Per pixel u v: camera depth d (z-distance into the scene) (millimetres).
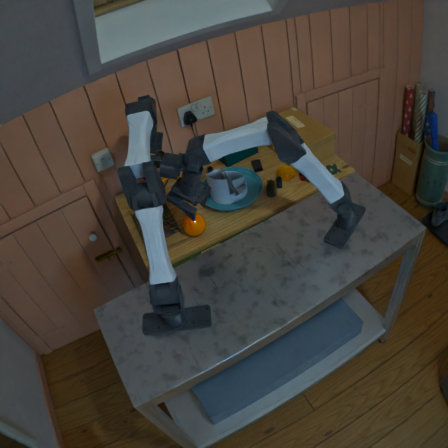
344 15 1548
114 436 1589
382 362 1646
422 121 2001
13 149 1267
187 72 1419
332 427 1479
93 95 1304
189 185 1139
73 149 1392
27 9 691
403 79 1973
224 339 1023
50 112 1260
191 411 1505
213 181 1369
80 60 1072
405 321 1768
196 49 1375
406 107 2045
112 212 1650
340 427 1470
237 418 1454
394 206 1255
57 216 1512
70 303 1824
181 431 1221
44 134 1298
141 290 1186
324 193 1114
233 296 1118
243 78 1545
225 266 1201
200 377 978
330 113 1862
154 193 958
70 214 1537
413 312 1792
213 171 1392
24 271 1583
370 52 1748
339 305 1640
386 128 2158
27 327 1780
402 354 1649
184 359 997
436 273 1921
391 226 1196
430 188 2131
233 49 1441
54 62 997
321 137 1452
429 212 2237
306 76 1677
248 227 1394
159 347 1034
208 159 1047
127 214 1497
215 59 1436
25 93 1078
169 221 1392
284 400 1487
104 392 1766
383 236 1174
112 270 1827
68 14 801
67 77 1136
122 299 1172
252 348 1017
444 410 1392
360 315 1691
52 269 1653
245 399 1420
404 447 1327
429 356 1603
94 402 1730
